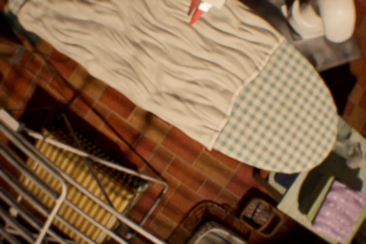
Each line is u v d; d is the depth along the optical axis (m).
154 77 0.819
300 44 0.959
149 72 0.819
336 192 0.963
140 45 0.818
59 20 0.823
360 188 1.106
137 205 1.760
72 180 0.873
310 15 0.817
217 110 0.817
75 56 0.828
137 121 1.746
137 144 1.749
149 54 0.818
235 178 1.739
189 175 1.746
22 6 0.827
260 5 0.959
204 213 1.751
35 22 0.819
